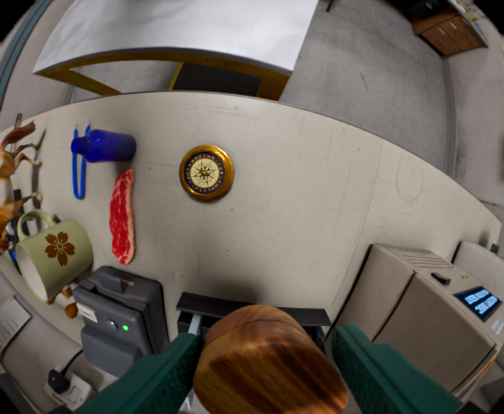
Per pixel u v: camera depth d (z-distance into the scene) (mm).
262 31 145
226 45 150
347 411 147
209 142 206
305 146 210
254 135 206
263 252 245
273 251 245
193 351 66
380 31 769
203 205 226
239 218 232
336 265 255
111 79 854
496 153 482
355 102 977
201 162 195
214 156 193
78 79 254
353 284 267
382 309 183
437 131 1005
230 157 212
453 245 264
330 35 827
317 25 803
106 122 188
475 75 422
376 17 716
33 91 403
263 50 154
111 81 859
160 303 246
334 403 51
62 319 251
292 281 260
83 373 174
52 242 159
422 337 108
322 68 913
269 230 237
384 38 790
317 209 232
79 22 91
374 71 899
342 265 256
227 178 196
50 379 83
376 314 191
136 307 187
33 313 204
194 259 246
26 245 115
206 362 51
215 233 236
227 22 139
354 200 230
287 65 160
